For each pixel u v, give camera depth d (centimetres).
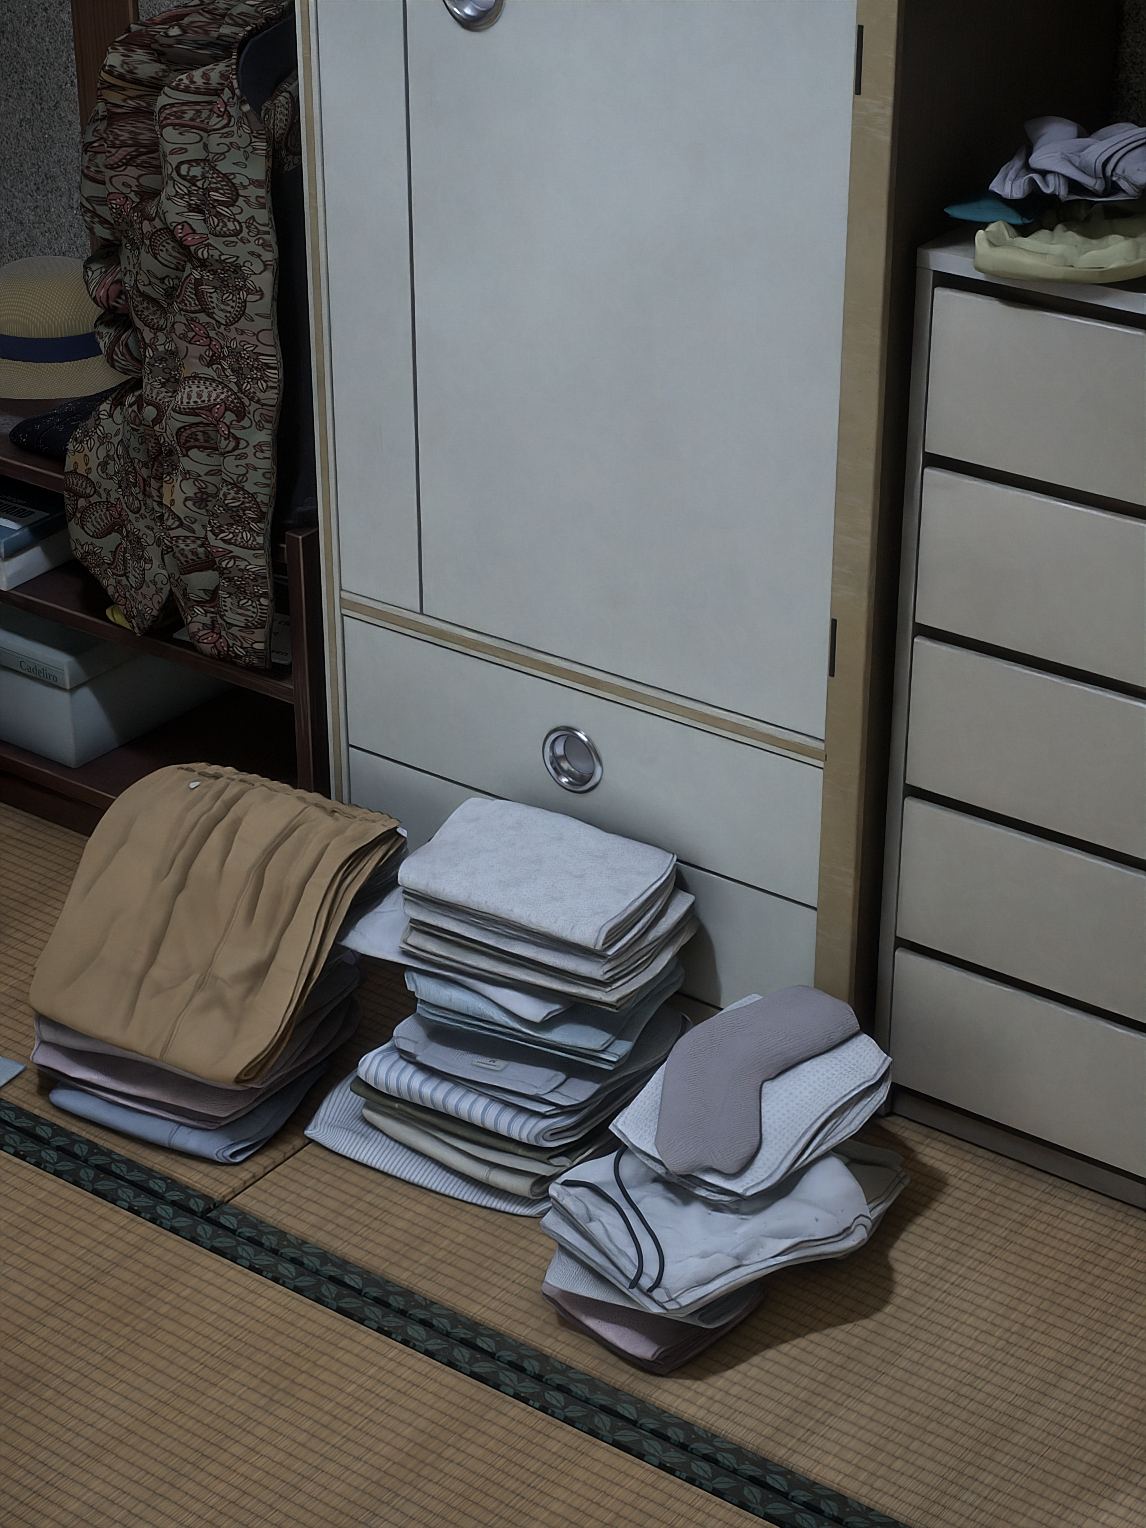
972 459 248.9
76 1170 276.5
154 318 288.2
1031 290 242.9
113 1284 261.3
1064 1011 265.7
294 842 281.3
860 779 263.6
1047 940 263.7
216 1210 270.9
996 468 247.8
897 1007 277.5
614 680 276.6
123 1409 246.3
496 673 285.7
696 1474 239.0
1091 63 263.4
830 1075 263.1
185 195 277.2
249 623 297.1
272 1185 274.5
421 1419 245.1
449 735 292.9
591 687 278.7
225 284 280.5
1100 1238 267.1
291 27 275.4
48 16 349.0
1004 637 254.0
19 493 333.7
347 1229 268.4
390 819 288.1
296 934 275.8
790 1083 262.4
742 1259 250.8
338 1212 270.7
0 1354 252.7
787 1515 234.7
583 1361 251.8
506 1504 235.9
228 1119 278.6
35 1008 282.9
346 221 274.9
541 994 271.2
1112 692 250.2
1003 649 258.3
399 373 278.2
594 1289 252.1
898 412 251.6
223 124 273.6
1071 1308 258.1
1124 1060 263.7
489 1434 243.4
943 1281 261.5
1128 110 270.2
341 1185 274.5
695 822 277.6
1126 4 266.3
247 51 271.4
